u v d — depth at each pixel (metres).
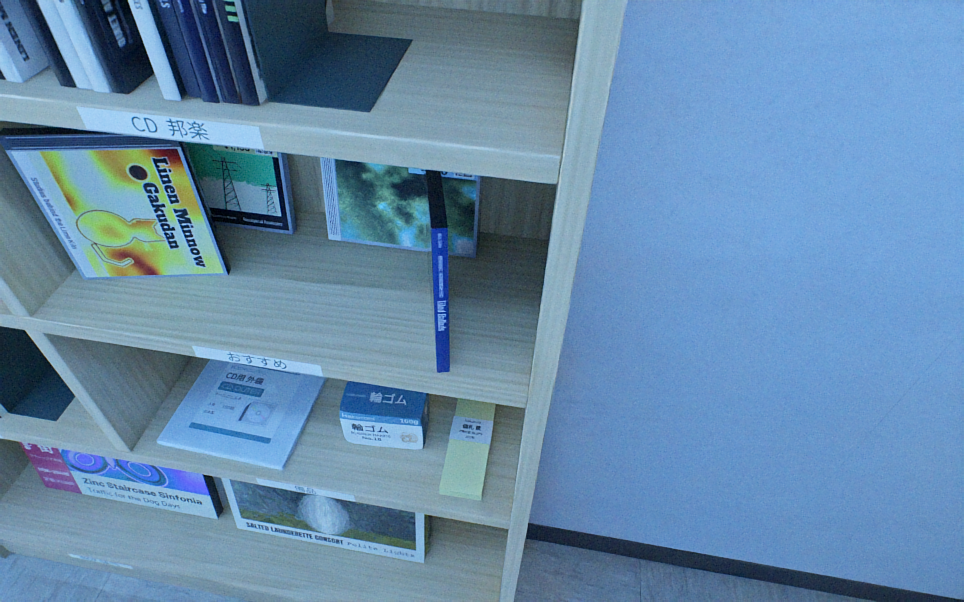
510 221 0.585
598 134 0.298
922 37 0.426
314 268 0.558
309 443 0.679
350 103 0.345
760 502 0.887
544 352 0.421
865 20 0.425
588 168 0.313
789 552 0.976
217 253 0.530
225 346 0.491
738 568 1.040
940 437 0.718
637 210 0.569
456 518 0.635
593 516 1.006
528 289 0.544
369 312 0.520
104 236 0.509
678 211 0.562
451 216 0.547
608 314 0.671
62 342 0.547
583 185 0.320
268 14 0.331
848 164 0.501
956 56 0.431
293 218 0.585
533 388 0.452
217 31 0.312
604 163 0.540
